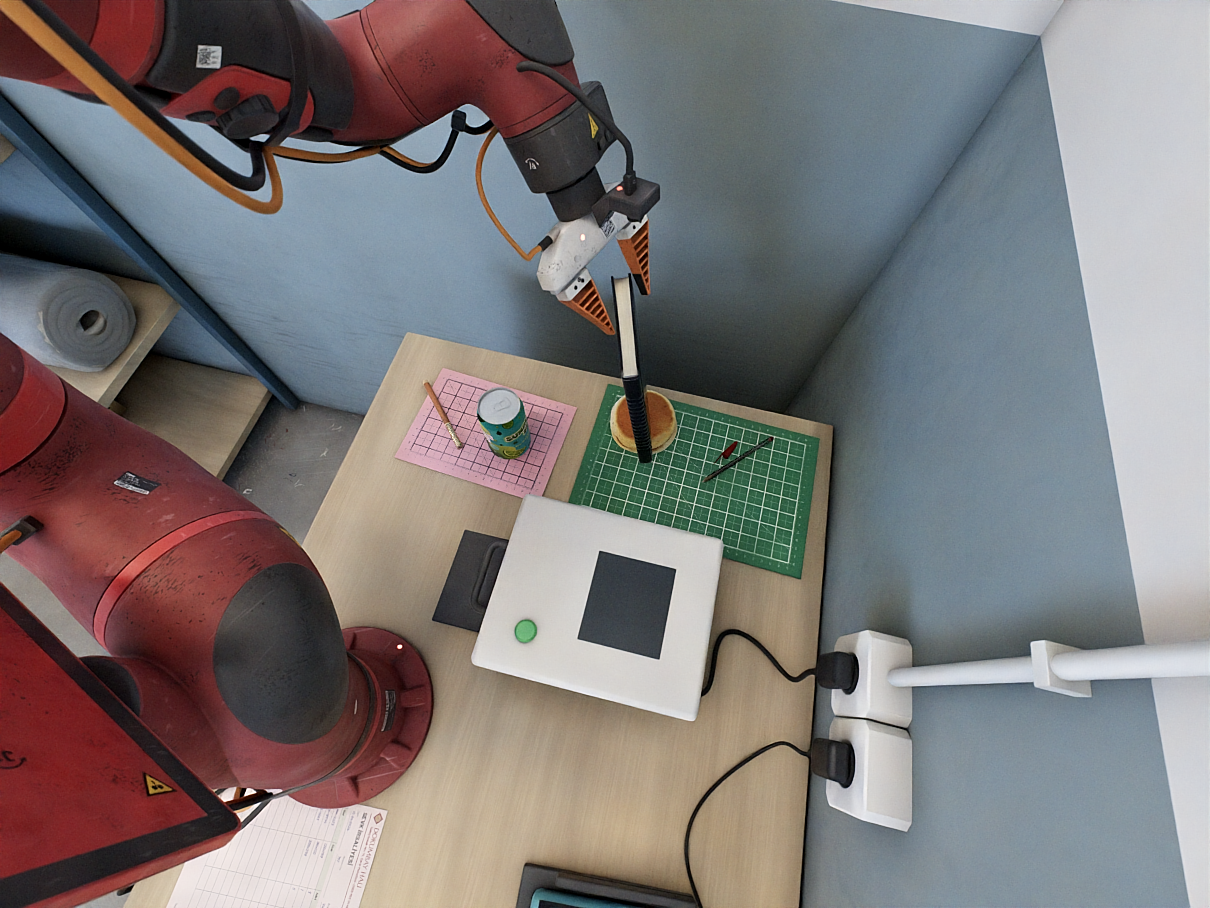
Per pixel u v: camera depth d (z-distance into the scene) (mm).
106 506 368
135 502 374
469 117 754
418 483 794
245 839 608
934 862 412
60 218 1212
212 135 892
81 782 235
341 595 723
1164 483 300
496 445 763
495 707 674
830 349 989
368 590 727
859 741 485
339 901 588
